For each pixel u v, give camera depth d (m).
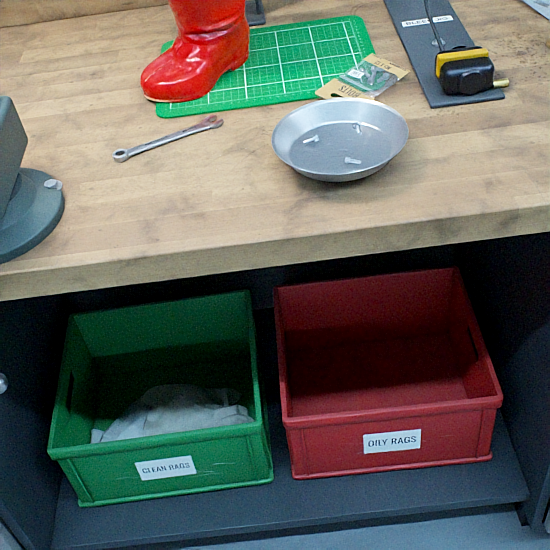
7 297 0.765
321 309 1.487
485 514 1.430
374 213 0.742
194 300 1.446
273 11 1.120
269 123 0.889
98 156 0.881
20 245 0.754
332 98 0.844
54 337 1.478
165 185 0.820
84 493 1.324
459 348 1.455
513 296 1.231
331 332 1.538
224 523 1.304
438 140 0.821
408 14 1.045
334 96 0.917
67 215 0.801
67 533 1.326
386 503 1.296
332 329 1.532
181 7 0.902
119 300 1.680
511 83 0.890
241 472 1.316
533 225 0.740
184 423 1.463
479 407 1.202
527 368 1.205
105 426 1.484
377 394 1.462
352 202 0.759
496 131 0.821
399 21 1.033
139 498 1.340
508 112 0.845
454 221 0.730
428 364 1.502
